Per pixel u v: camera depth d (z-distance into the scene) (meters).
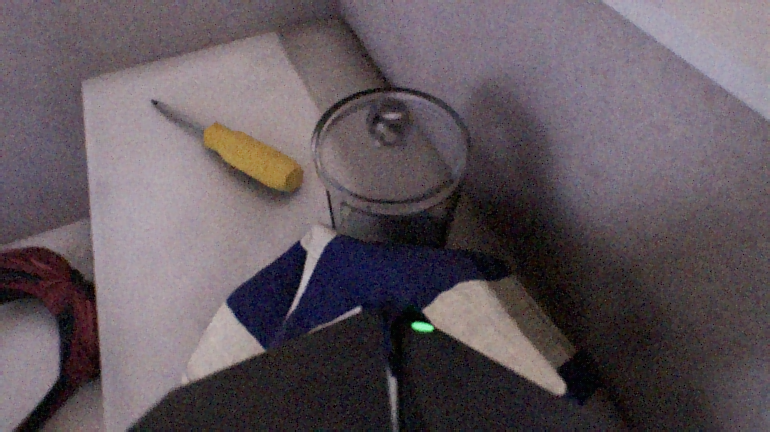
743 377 0.152
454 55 0.260
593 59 0.164
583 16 0.162
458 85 0.268
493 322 0.170
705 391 0.170
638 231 0.173
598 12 0.155
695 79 0.131
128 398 0.227
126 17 0.367
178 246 0.281
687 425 0.186
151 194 0.305
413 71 0.325
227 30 0.412
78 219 0.515
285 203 0.300
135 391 0.229
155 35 0.388
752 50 0.117
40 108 0.395
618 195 0.177
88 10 0.351
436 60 0.284
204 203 0.301
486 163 0.270
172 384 0.231
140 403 0.226
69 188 0.476
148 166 0.321
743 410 0.157
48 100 0.393
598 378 0.229
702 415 0.176
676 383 0.183
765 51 0.115
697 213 0.146
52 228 0.509
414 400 0.057
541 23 0.183
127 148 0.331
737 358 0.151
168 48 0.402
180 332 0.247
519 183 0.243
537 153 0.218
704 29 0.124
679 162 0.146
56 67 0.374
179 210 0.297
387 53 0.362
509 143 0.238
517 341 0.168
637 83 0.150
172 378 0.233
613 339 0.213
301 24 0.440
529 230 0.250
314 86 0.372
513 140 0.233
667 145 0.148
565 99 0.186
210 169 0.319
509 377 0.064
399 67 0.348
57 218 0.501
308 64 0.390
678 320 0.170
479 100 0.252
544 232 0.237
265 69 0.386
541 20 0.182
